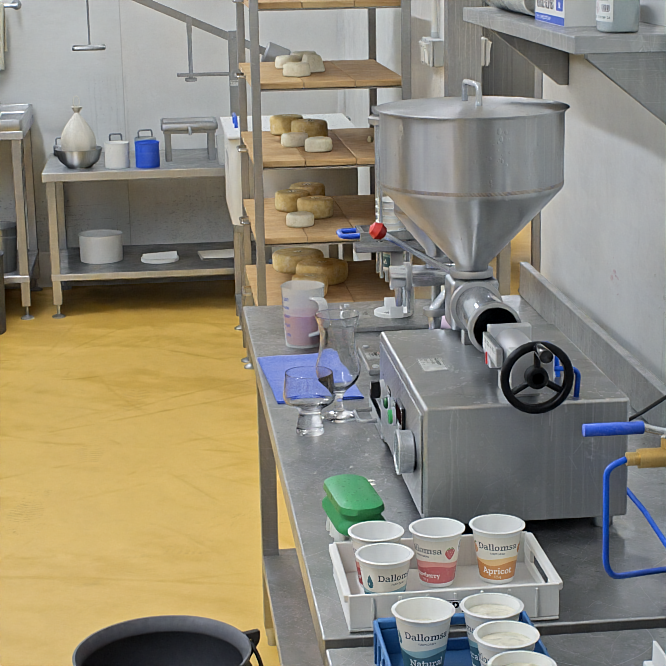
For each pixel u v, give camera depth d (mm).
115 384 6319
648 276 3100
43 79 7837
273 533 3926
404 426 2497
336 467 2700
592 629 2095
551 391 2314
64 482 5214
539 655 1808
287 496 2586
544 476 2371
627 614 2110
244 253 6397
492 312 2543
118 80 7877
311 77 5571
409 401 2444
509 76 7760
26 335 7104
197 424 5794
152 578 4434
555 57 3617
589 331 3278
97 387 6282
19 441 5639
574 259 3656
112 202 8014
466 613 1931
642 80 2815
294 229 5688
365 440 2838
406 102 2720
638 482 2602
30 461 5425
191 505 4987
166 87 7910
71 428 5774
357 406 3038
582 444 2365
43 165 7935
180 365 6574
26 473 5307
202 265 7501
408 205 2623
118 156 7314
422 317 3659
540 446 2359
